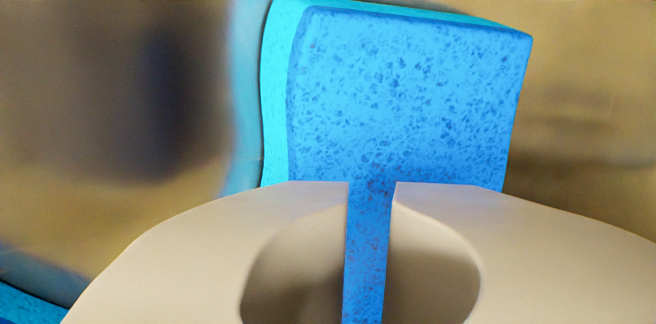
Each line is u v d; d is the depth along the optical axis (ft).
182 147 0.613
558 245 0.251
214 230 0.277
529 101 0.699
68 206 0.611
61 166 0.589
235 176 0.645
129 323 0.209
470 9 0.623
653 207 0.842
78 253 0.640
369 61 0.525
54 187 0.597
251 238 0.266
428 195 0.349
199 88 0.587
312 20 0.497
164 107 0.587
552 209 0.314
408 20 0.521
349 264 0.632
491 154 0.611
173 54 0.565
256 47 0.583
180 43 0.562
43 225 0.614
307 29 0.501
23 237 0.615
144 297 0.222
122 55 0.553
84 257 0.644
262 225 0.282
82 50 0.542
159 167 0.617
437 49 0.537
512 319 0.201
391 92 0.546
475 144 0.599
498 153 0.613
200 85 0.586
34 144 0.571
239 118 0.614
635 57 0.708
